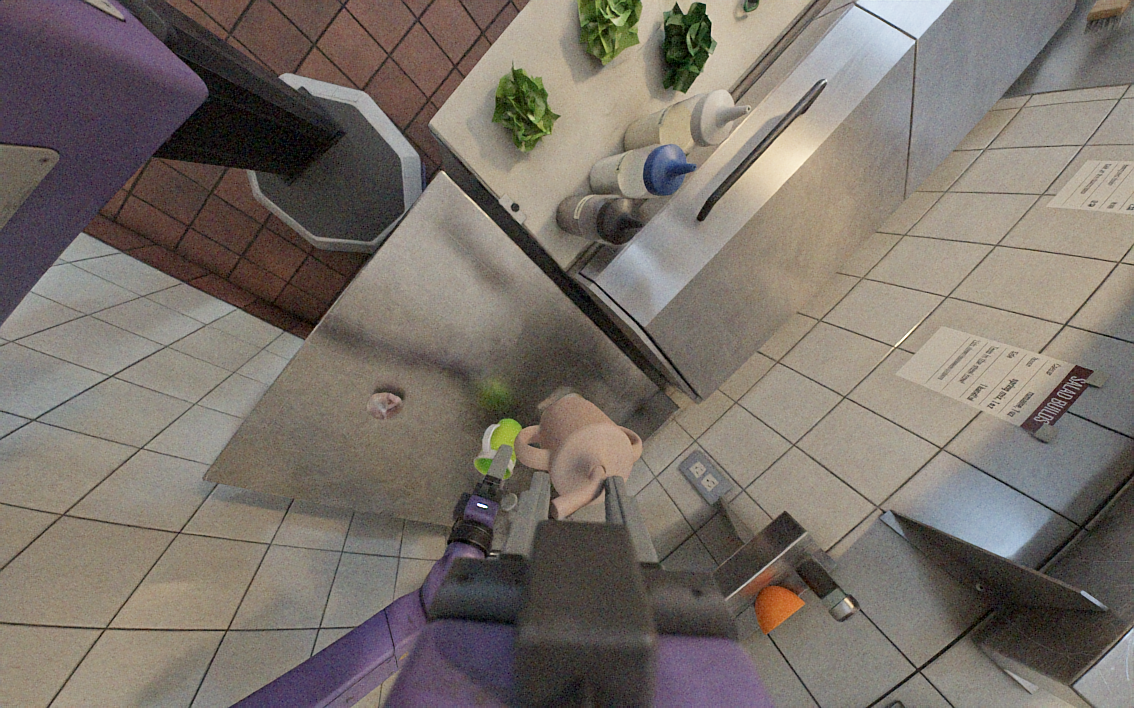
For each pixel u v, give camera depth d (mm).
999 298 476
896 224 668
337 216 860
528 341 569
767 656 442
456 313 489
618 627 55
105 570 404
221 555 515
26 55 92
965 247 549
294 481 527
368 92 923
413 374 513
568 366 639
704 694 58
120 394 572
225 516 560
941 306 530
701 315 448
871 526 445
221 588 483
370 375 486
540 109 347
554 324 573
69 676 321
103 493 459
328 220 856
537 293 527
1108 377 345
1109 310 375
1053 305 423
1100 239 414
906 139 435
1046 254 457
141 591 416
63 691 309
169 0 690
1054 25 450
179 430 606
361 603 617
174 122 164
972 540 368
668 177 314
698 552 588
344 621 573
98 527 429
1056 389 378
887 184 470
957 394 452
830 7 403
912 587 383
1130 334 349
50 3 95
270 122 535
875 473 475
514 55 347
